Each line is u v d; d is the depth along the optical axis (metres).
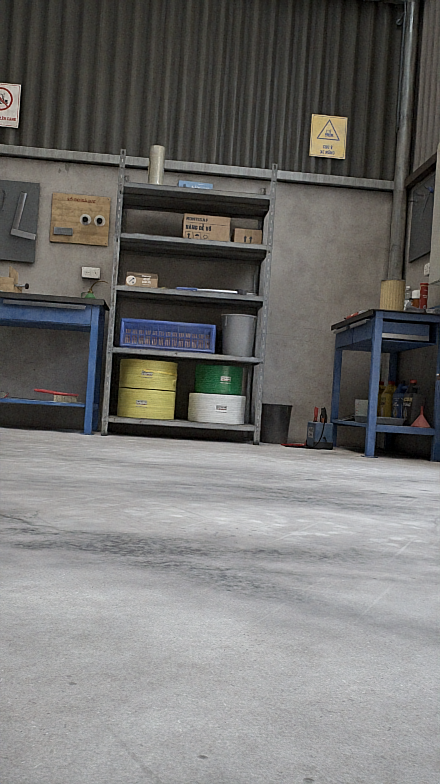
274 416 5.100
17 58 5.236
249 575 1.149
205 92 5.353
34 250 5.195
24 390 5.231
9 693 0.646
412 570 1.266
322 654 0.803
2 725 0.584
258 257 5.072
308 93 5.422
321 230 5.405
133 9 5.303
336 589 1.097
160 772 0.527
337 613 0.969
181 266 5.321
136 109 5.311
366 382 5.436
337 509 1.974
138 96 5.318
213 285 5.340
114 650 0.772
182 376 5.324
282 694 0.685
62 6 5.273
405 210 5.358
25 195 5.159
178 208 5.271
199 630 0.858
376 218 5.439
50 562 1.147
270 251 4.779
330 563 1.279
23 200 5.158
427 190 4.948
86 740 0.568
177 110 5.335
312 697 0.682
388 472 3.309
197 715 0.627
